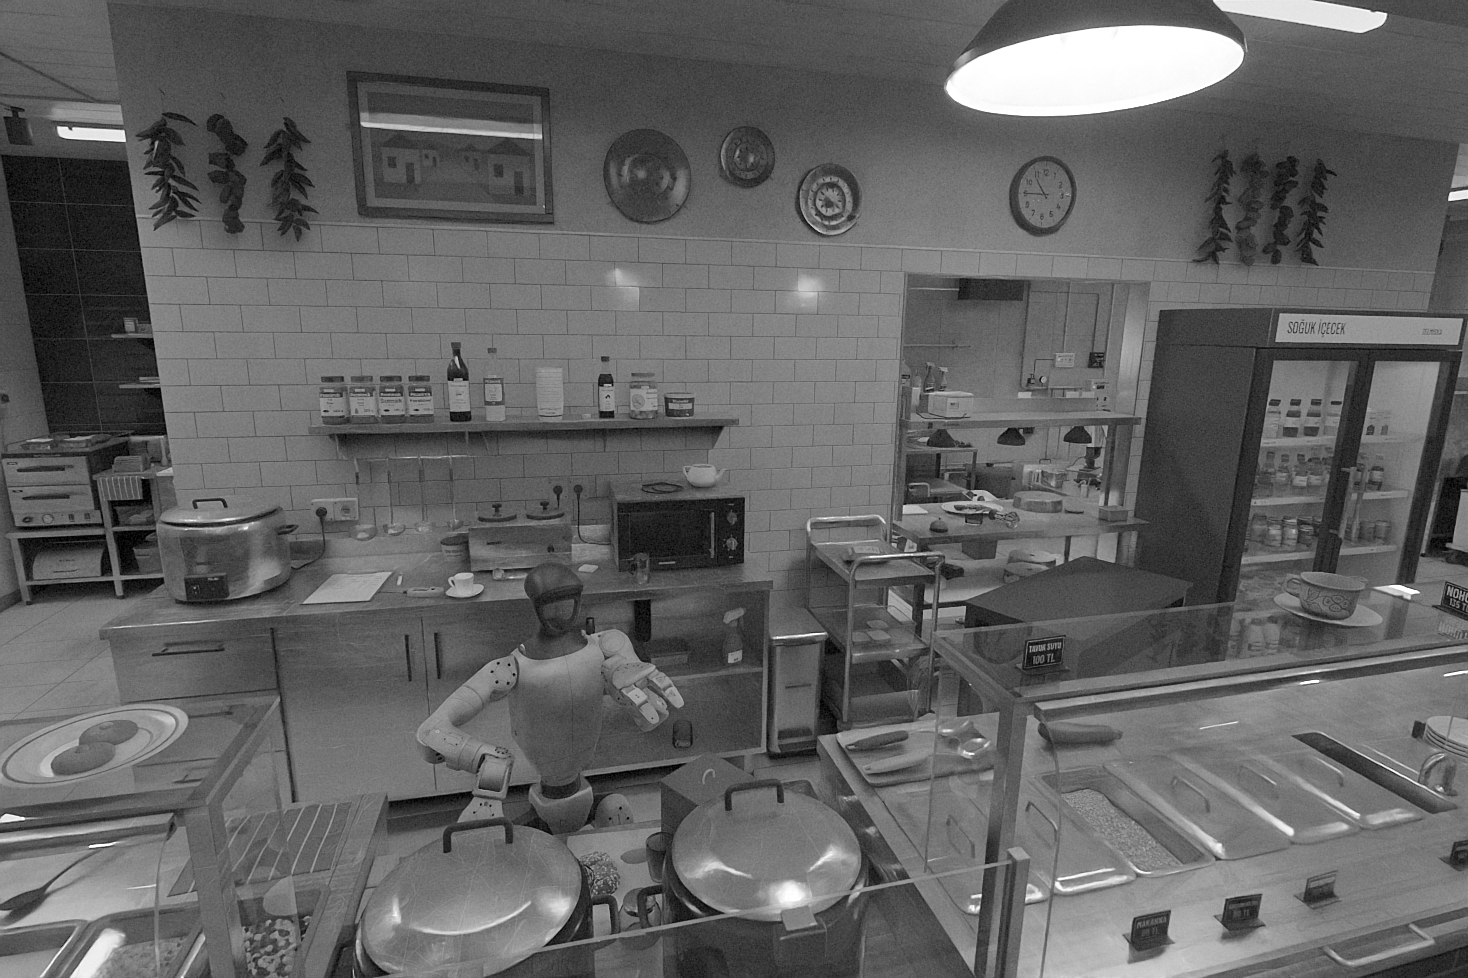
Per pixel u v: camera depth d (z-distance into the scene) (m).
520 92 2.811
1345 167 3.860
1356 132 3.833
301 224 2.677
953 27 2.608
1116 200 3.564
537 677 1.602
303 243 2.756
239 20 2.567
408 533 3.065
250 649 2.414
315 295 2.802
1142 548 3.910
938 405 3.642
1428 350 3.497
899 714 3.201
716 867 1.085
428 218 2.844
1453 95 3.214
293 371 2.836
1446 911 1.179
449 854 1.096
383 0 2.444
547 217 2.926
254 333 2.777
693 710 3.278
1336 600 1.214
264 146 2.648
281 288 2.769
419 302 2.897
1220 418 3.421
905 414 3.511
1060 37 0.805
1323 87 3.155
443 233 2.868
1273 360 3.200
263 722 0.897
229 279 2.721
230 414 2.812
